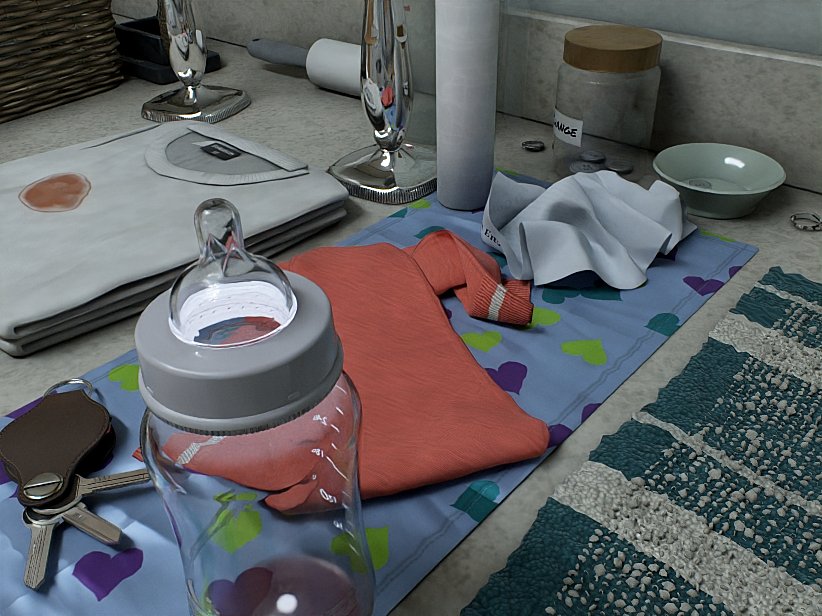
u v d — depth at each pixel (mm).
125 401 418
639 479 353
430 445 364
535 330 464
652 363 436
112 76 878
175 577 323
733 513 337
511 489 358
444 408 399
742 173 613
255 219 535
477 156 573
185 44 761
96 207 553
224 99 811
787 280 495
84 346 464
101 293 464
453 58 534
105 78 870
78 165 623
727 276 510
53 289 462
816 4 569
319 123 771
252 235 526
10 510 356
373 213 602
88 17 826
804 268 517
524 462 373
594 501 344
